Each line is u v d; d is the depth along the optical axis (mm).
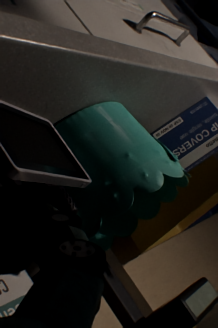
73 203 374
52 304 159
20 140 368
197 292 845
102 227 626
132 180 466
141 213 629
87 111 501
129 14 724
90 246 204
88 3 612
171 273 1429
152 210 624
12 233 651
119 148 483
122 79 504
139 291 1148
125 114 529
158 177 473
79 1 591
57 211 249
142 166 476
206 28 2004
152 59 546
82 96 479
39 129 432
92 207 462
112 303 932
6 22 343
